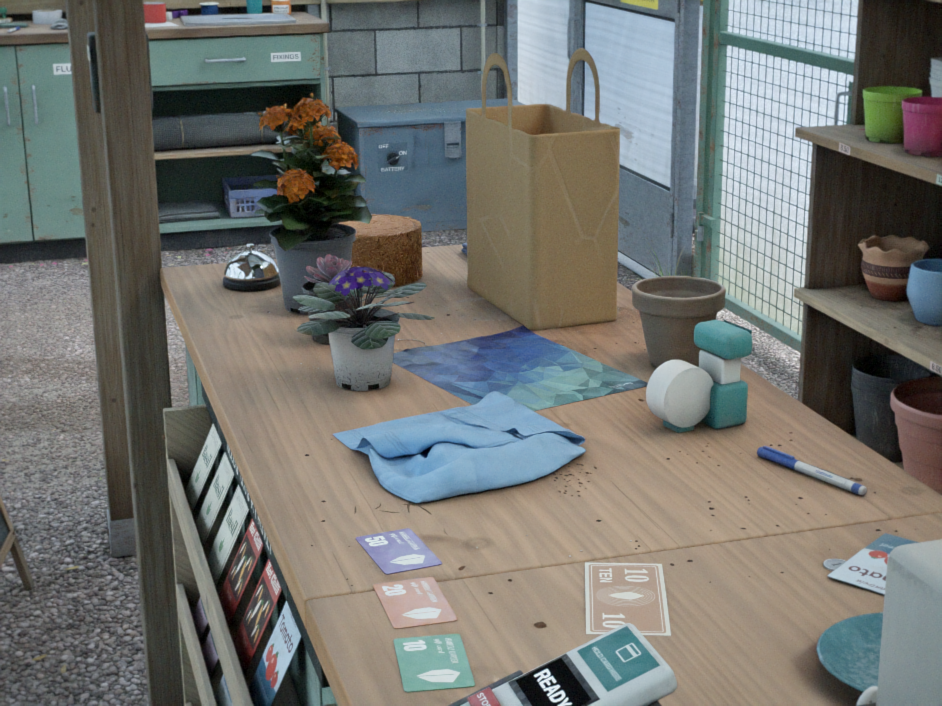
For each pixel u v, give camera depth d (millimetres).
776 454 1618
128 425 2498
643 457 1641
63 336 5307
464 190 6742
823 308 3758
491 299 2210
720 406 1707
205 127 6397
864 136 3635
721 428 1718
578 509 1511
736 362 1711
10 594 3433
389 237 2278
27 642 3218
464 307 2197
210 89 6755
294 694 1631
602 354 1983
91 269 3400
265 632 1763
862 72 3753
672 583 1355
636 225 6057
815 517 1488
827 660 1192
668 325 1880
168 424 2161
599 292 2104
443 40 7111
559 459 1603
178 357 5063
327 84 6894
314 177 2137
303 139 2125
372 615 1302
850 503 1519
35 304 5696
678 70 5525
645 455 1646
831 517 1487
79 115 3300
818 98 4661
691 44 5476
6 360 5050
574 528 1468
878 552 1401
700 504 1520
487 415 1756
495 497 1541
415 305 2209
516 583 1357
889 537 1433
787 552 1413
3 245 6251
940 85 3620
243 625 1716
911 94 3502
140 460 2515
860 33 3723
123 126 2358
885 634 898
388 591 1343
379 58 7050
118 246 2407
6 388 4785
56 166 6183
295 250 2129
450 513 1504
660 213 5820
